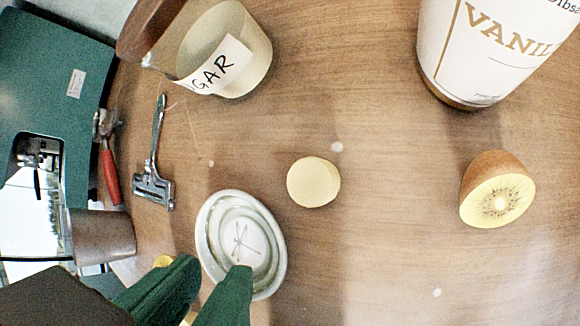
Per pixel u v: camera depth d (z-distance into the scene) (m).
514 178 0.066
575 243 0.051
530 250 0.079
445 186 0.120
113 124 0.286
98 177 0.393
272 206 0.170
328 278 0.143
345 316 0.133
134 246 0.260
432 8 0.066
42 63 0.188
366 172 0.144
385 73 0.146
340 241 0.145
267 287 0.141
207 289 0.190
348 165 0.150
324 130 0.160
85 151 0.343
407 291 0.119
